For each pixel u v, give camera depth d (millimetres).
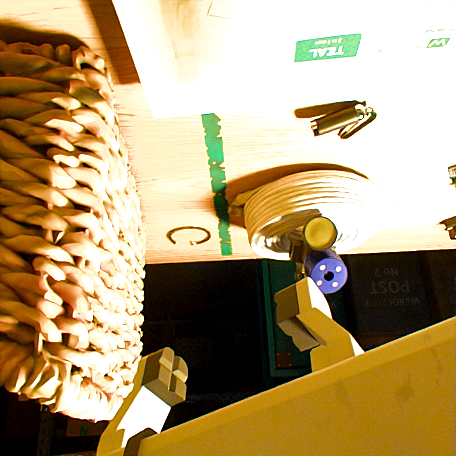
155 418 180
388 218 648
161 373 178
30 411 2633
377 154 494
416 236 715
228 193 563
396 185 560
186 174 518
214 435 125
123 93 391
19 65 315
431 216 647
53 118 299
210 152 478
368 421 100
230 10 243
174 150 473
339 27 254
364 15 248
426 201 603
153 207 590
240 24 251
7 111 299
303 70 289
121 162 412
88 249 283
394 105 419
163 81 333
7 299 252
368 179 543
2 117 301
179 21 271
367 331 1885
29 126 297
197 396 4335
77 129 309
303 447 106
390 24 253
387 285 1967
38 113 304
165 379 178
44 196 279
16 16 316
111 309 396
